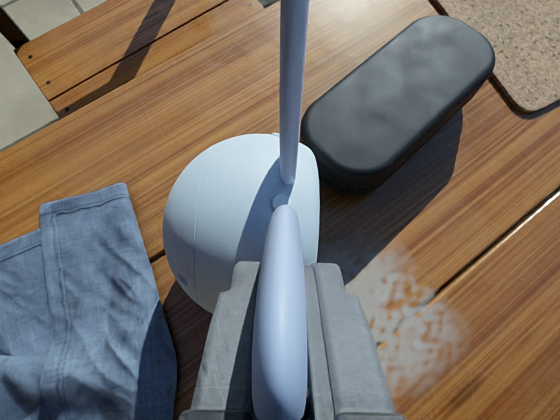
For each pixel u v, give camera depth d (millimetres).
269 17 290
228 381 57
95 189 242
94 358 200
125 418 196
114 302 217
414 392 217
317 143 217
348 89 231
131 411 196
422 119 220
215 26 611
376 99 227
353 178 212
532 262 244
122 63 580
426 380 219
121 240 223
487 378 222
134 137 254
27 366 198
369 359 62
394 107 224
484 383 221
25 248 227
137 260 221
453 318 231
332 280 82
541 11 304
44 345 212
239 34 284
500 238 254
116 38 593
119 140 253
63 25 594
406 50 241
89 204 235
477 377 221
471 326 230
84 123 255
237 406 53
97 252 226
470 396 218
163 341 207
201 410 52
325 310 73
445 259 242
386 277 235
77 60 577
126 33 597
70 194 240
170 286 227
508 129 273
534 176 263
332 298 76
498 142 270
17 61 1077
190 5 620
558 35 297
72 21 598
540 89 281
